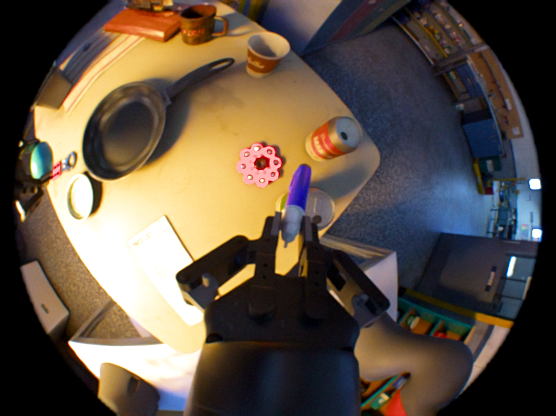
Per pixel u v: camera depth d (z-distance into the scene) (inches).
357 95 52.66
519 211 107.94
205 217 13.30
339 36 44.08
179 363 13.35
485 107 61.83
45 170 4.73
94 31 21.58
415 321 36.95
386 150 55.60
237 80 13.76
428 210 63.62
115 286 10.87
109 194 10.97
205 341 2.77
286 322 3.35
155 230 12.08
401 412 4.78
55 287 23.83
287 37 40.60
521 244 21.25
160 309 12.05
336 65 50.75
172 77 12.14
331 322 3.40
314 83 15.76
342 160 16.45
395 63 61.46
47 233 24.46
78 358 16.36
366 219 52.75
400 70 62.14
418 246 61.68
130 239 11.55
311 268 4.43
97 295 30.86
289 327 3.25
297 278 4.46
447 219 70.42
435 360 6.80
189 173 12.94
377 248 23.47
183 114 12.65
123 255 11.30
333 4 23.13
